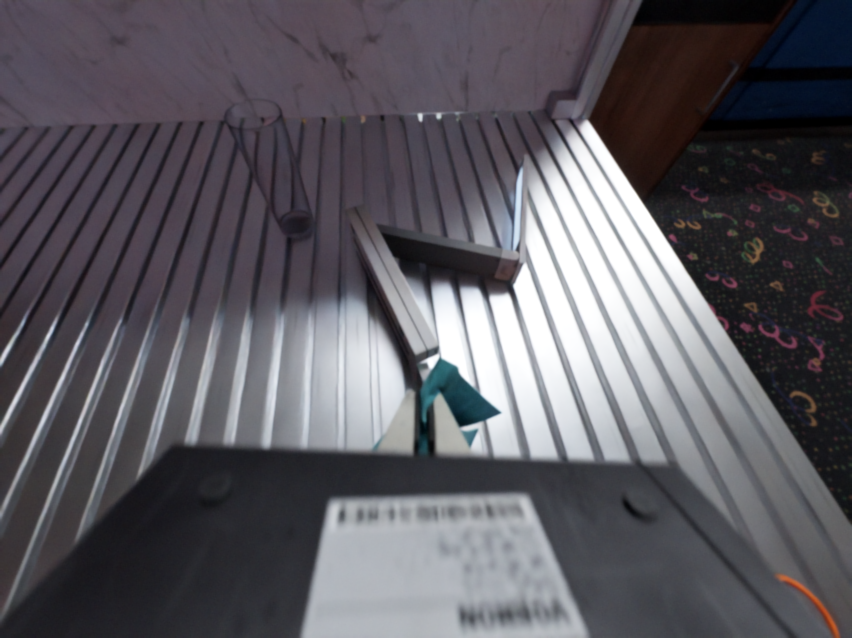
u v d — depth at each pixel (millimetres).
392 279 359
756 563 63
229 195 517
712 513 73
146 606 51
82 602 51
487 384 373
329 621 51
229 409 351
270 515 66
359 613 52
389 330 405
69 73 533
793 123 2036
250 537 62
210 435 337
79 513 300
